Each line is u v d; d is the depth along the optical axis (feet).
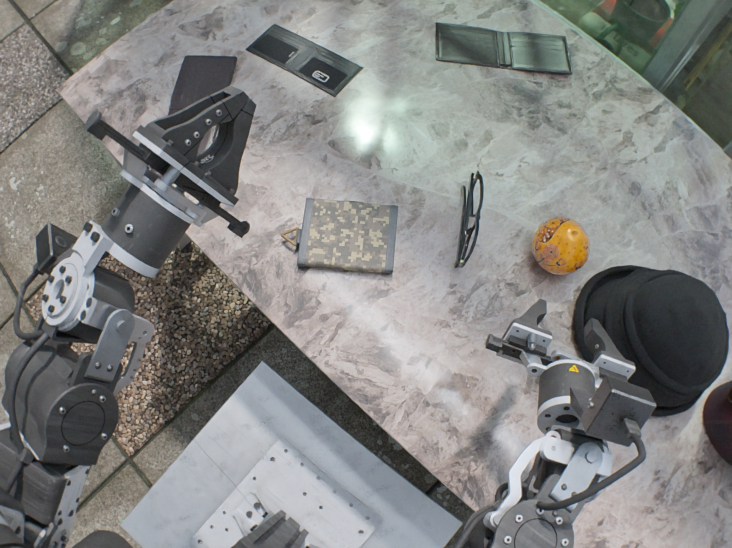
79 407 1.078
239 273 2.228
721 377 2.109
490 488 1.955
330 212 2.271
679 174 2.468
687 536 1.864
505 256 2.282
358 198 2.358
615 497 1.936
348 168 2.409
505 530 1.112
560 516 1.134
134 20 5.814
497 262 2.272
